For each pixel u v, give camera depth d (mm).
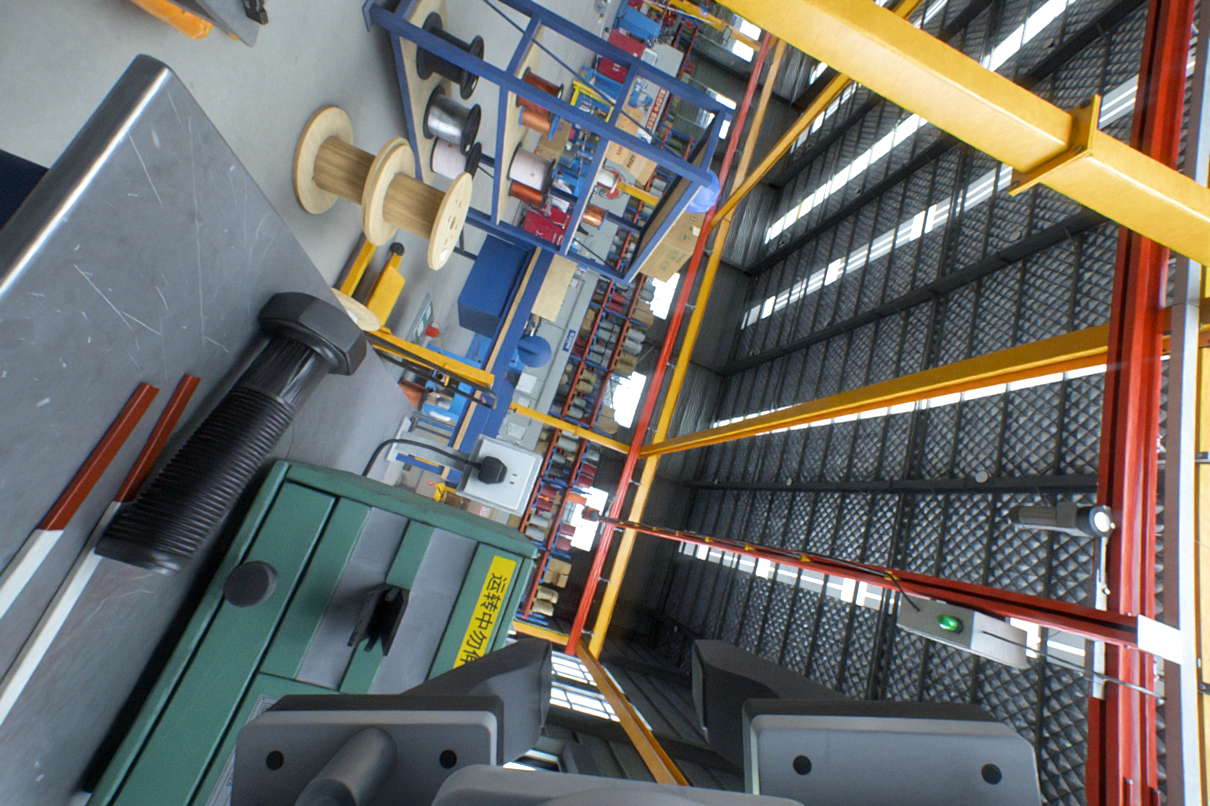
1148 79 2972
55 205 149
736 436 6870
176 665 295
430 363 2461
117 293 177
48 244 149
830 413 5075
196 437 232
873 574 3110
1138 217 1994
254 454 242
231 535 338
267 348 259
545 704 141
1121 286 2578
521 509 780
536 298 3531
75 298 163
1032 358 3089
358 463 600
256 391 246
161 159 173
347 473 453
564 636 9709
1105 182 1900
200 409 248
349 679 316
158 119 167
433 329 3733
